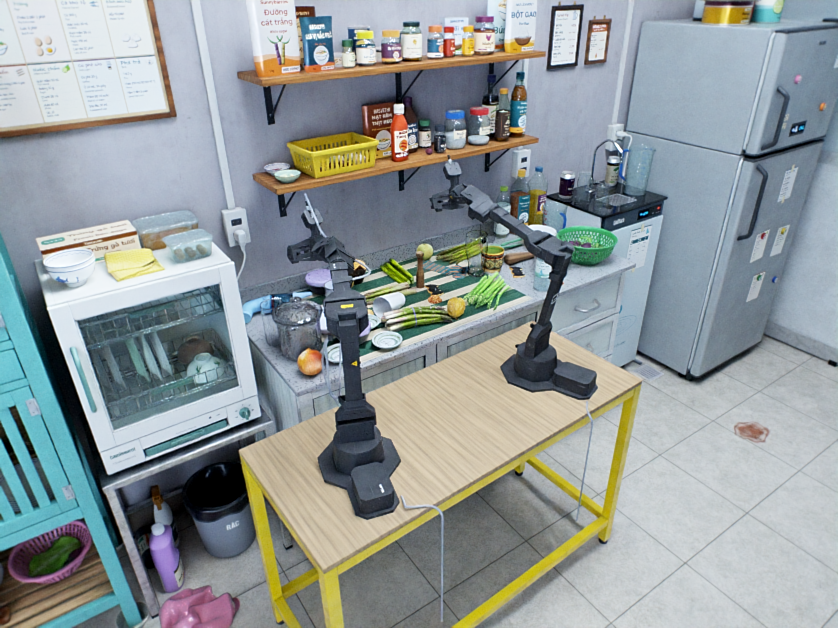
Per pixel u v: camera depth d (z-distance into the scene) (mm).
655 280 3066
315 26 1772
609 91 2833
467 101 2388
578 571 2125
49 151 1653
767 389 3042
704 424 2811
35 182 1663
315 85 2008
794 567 2130
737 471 2543
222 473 2231
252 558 2188
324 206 2210
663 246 2968
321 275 2210
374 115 2081
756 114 2427
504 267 2419
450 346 2057
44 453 1557
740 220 2626
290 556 2194
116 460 1705
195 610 1878
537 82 2557
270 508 2393
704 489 2457
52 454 1570
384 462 1555
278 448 1619
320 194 2181
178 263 1665
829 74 2559
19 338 1412
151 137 1785
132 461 1736
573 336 2446
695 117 2642
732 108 2498
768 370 3187
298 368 1809
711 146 2619
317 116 2055
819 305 3192
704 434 2750
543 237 1714
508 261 2415
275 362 1838
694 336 2973
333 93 2055
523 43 2210
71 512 1668
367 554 1362
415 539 2254
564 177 2709
